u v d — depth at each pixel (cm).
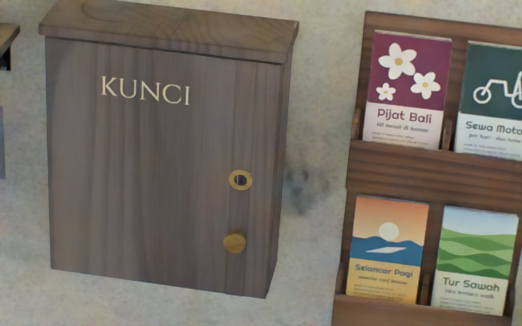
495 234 188.2
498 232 188.0
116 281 205.2
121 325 209.2
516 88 176.7
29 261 206.0
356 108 183.3
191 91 175.8
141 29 174.2
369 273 193.8
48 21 174.9
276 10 179.5
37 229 202.9
